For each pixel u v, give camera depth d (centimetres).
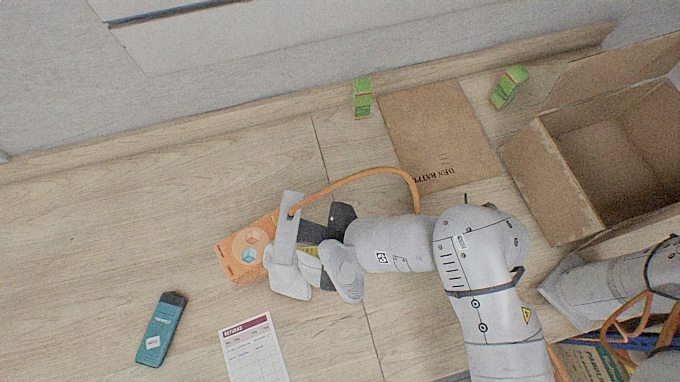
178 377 65.7
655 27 96.5
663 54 63.7
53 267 73.2
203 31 57.3
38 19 50.3
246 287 71.4
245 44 62.0
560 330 68.0
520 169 73.3
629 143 81.8
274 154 82.1
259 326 68.6
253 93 77.4
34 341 68.1
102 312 69.9
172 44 57.9
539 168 69.1
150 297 70.9
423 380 65.2
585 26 85.9
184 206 77.7
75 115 69.3
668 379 33.1
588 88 65.4
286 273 63.5
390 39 73.3
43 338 68.3
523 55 88.0
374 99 87.2
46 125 69.6
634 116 79.4
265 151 82.4
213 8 53.9
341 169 80.5
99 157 80.1
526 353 29.3
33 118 67.1
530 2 74.2
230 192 78.8
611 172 79.2
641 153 80.5
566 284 66.0
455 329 68.2
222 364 66.4
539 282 71.2
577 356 127.5
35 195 79.0
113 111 71.1
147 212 77.3
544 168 68.0
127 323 69.2
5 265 73.4
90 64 59.5
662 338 42.2
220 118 78.9
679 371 33.2
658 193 77.4
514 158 74.2
